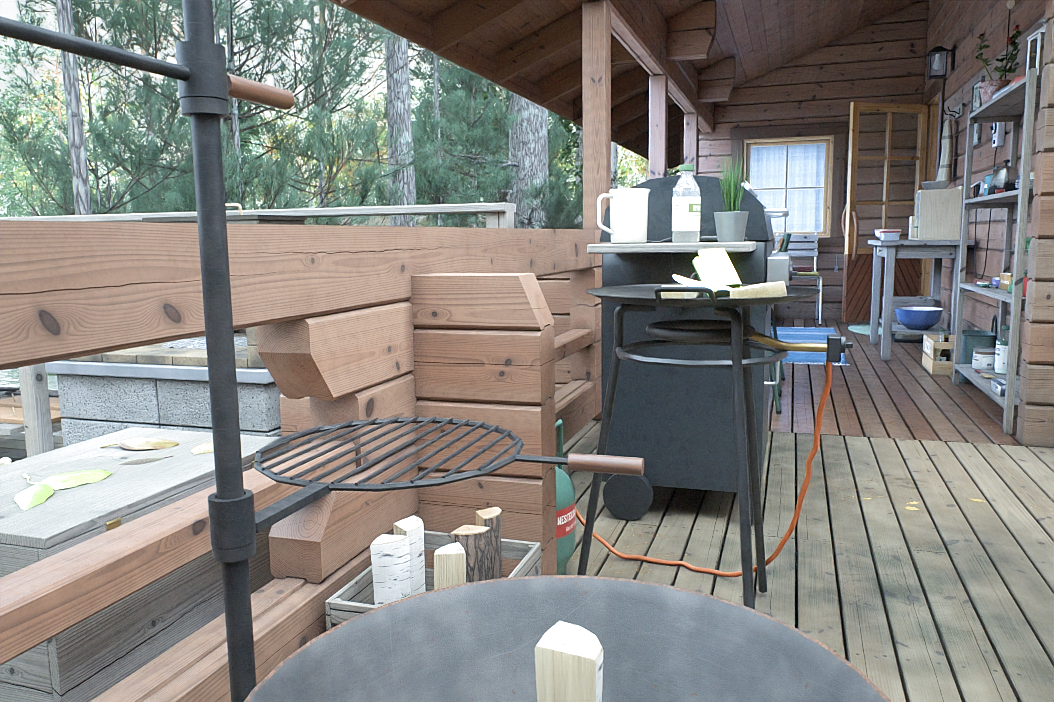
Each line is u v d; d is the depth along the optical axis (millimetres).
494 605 1048
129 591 1085
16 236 899
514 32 5025
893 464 3059
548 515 1856
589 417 3504
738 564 2155
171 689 1170
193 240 1163
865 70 7789
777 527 2422
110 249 1023
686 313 2407
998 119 4354
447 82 10174
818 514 2528
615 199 2197
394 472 1780
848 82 7849
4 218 3501
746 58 7117
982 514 2506
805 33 7074
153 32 5139
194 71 774
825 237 8101
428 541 1806
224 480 839
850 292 7437
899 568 2116
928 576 2064
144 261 1077
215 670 1236
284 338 1468
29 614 942
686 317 2408
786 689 892
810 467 1784
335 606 1464
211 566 1596
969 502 2618
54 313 948
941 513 2520
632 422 2503
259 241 1307
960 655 1678
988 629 1786
